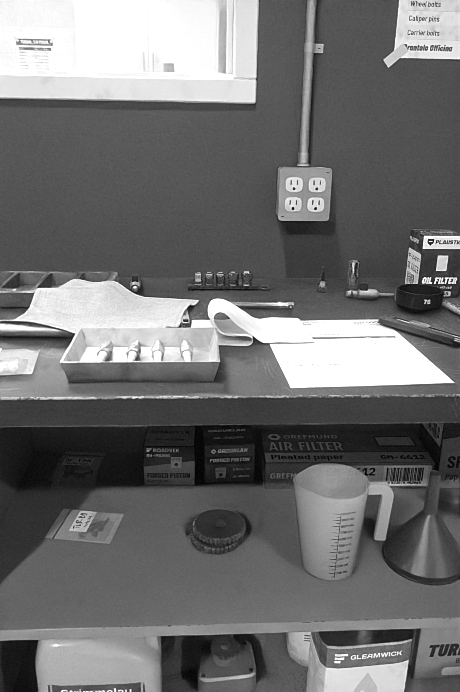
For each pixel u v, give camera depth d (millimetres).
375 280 1341
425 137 1284
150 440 1280
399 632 1099
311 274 1371
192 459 1271
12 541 1111
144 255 1336
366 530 1159
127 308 1092
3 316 1050
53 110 1227
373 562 1075
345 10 1195
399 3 1195
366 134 1276
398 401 775
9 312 1072
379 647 1076
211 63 4945
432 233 1201
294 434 1380
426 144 1289
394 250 1363
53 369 832
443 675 1280
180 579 1026
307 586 1016
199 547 1092
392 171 1304
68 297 1084
